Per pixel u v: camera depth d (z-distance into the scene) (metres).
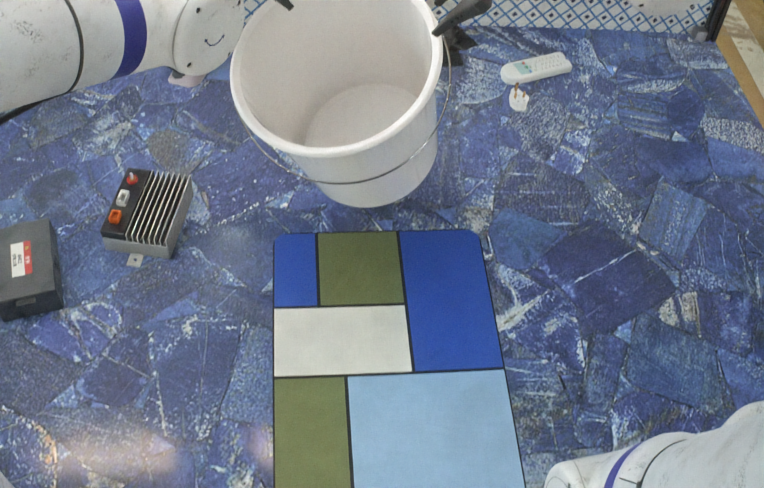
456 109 1.608
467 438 1.150
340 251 1.358
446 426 1.161
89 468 1.084
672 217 1.455
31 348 1.202
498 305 1.308
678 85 1.711
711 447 0.623
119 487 1.070
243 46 1.033
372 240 1.377
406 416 1.168
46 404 1.143
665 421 1.181
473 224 1.416
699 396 1.212
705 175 1.533
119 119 1.541
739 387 1.224
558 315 1.301
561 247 1.393
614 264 1.375
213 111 1.567
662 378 1.231
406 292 1.311
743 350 1.271
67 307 1.256
